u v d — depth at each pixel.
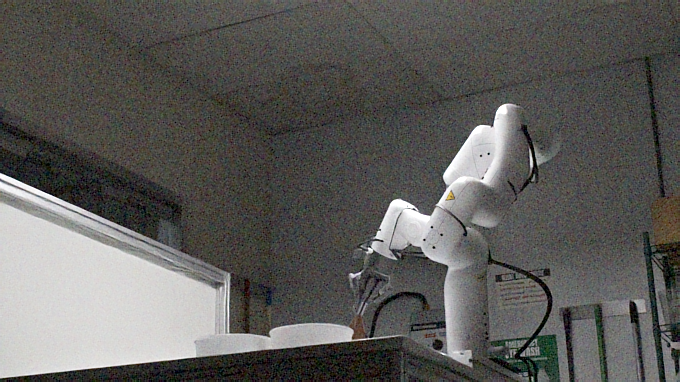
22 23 4.271
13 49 4.199
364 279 2.634
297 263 5.720
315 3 4.595
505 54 5.108
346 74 5.283
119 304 3.245
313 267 5.670
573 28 4.870
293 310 5.651
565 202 5.154
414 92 5.505
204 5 4.598
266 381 1.832
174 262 3.505
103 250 3.211
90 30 4.667
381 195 5.609
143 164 4.869
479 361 2.147
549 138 2.407
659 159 4.990
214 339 2.101
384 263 2.610
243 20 4.733
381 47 5.010
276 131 5.970
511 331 5.094
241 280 5.423
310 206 5.784
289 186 5.879
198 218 5.215
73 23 4.563
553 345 4.974
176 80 5.230
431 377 1.866
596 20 4.802
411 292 5.310
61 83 4.432
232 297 5.386
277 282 5.743
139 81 4.943
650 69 5.152
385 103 5.631
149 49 4.972
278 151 5.976
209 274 3.678
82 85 4.556
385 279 2.658
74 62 4.531
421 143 5.590
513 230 5.231
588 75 5.284
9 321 2.794
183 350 3.532
